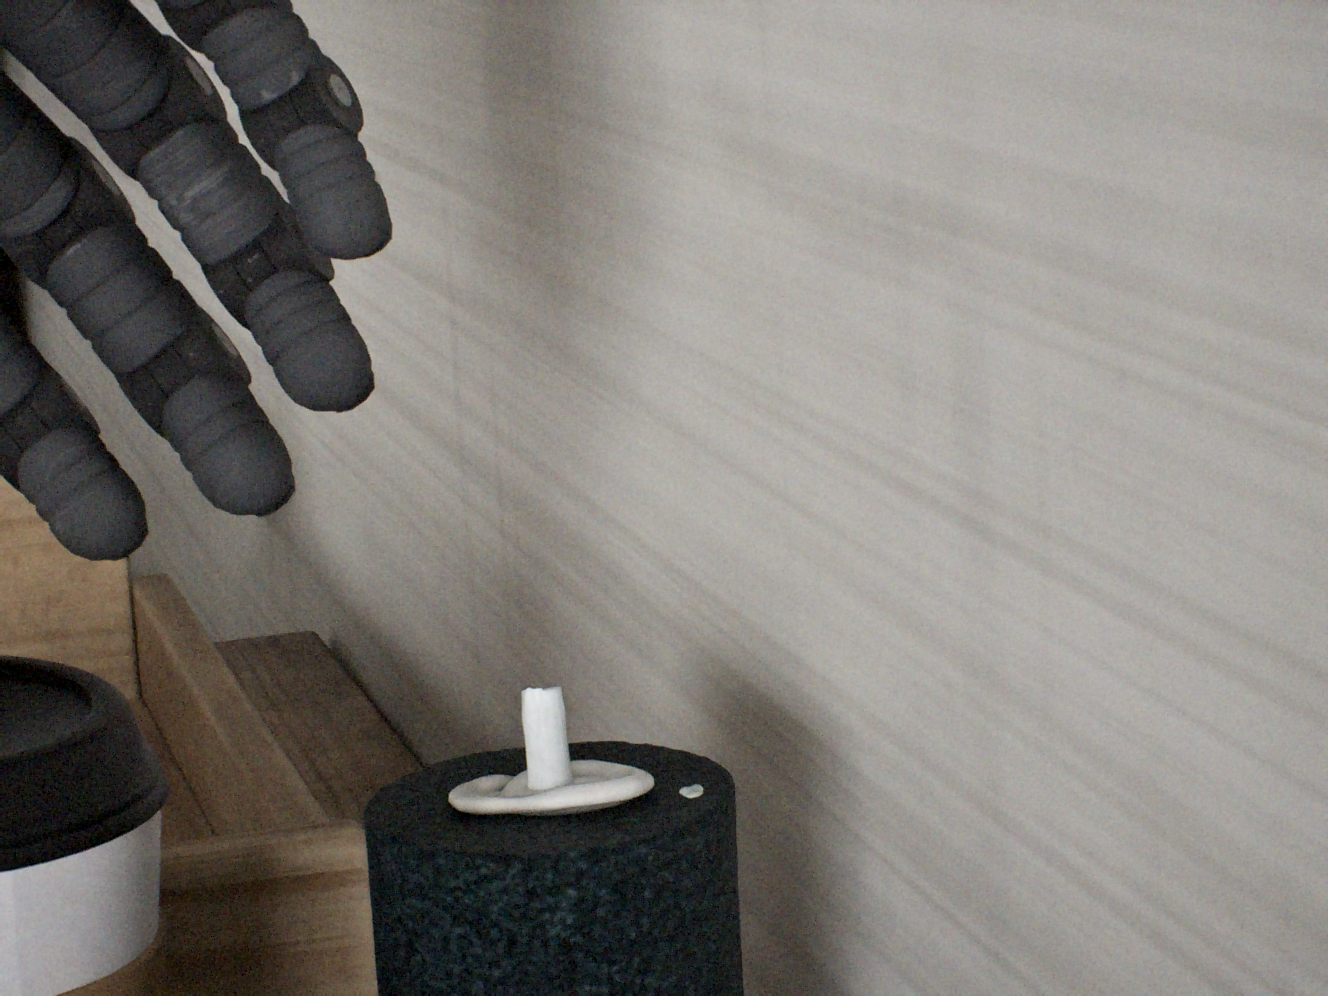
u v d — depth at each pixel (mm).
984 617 437
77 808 455
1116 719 398
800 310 497
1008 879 439
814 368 494
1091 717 405
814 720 513
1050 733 419
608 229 598
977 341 428
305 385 471
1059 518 408
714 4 521
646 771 467
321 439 916
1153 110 368
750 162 512
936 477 449
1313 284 335
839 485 489
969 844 452
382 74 779
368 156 806
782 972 545
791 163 493
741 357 529
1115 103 378
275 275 473
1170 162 365
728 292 531
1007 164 411
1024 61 402
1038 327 408
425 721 817
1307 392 339
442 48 713
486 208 690
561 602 665
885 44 448
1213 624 368
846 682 496
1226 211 353
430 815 454
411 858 441
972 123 421
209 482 481
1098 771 405
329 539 922
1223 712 368
